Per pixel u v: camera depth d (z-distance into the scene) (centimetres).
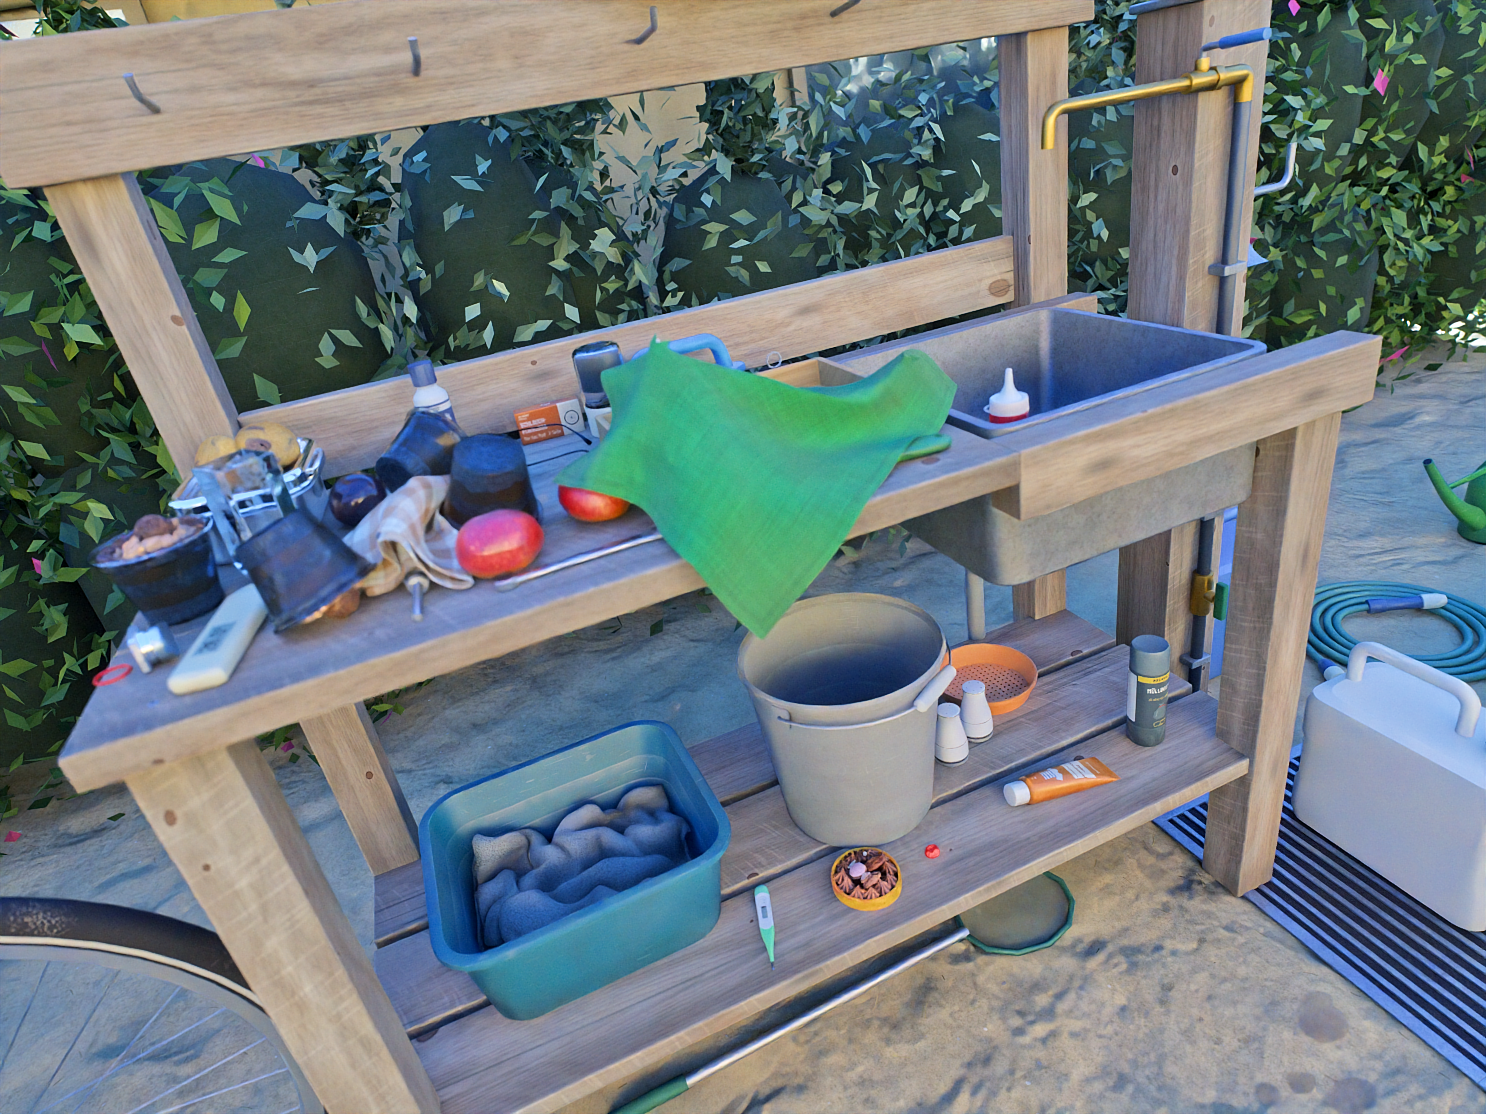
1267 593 110.9
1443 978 117.3
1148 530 101.1
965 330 126.3
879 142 214.5
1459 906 120.9
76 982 154.9
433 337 190.2
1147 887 138.3
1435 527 219.5
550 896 111.0
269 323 162.7
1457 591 194.5
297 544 69.0
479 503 79.2
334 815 185.4
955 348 126.7
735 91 186.0
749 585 74.9
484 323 182.2
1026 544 94.6
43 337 162.5
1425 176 279.8
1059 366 131.8
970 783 126.7
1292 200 260.4
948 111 207.7
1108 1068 114.1
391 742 206.4
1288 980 121.1
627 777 128.0
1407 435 268.9
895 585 235.8
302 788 195.5
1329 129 250.6
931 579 235.7
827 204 199.2
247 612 73.7
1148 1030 117.7
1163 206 129.5
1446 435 264.7
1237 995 120.3
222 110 87.5
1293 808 144.0
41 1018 148.8
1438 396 292.7
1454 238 285.3
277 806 74.0
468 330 182.8
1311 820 140.6
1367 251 258.1
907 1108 113.5
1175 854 143.0
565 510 83.3
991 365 130.2
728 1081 120.5
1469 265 293.3
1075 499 87.9
